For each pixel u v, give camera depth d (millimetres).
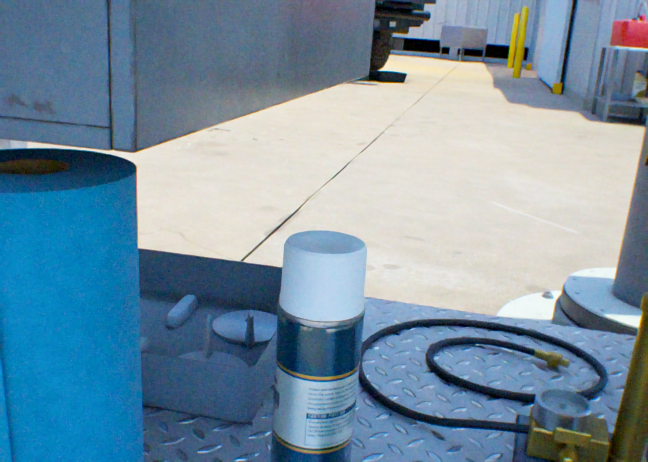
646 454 598
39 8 280
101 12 274
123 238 404
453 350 799
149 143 300
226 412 620
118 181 390
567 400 603
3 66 292
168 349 747
